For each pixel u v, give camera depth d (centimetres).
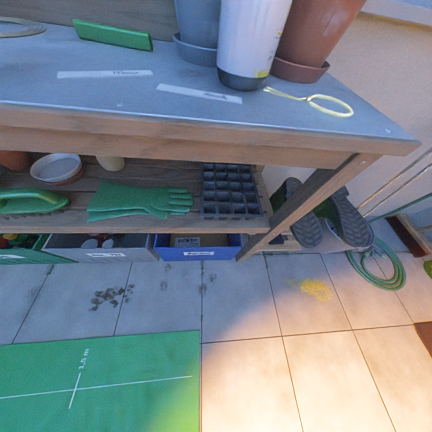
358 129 18.3
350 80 41.2
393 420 60.0
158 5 27.4
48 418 50.9
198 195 50.6
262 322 72.9
